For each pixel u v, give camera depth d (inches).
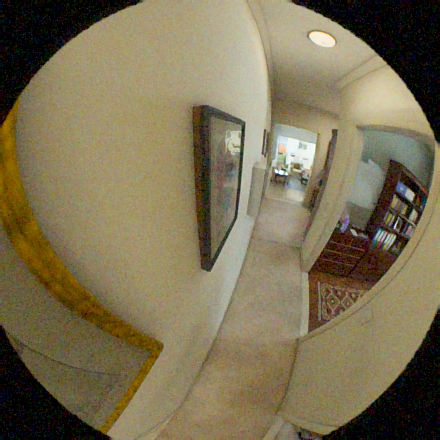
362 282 66.21
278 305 65.75
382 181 39.84
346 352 17.06
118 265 4.72
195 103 6.43
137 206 5.20
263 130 49.47
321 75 30.28
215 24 2.94
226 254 26.76
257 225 123.96
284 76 47.64
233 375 38.23
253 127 25.85
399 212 37.69
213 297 25.18
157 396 8.39
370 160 39.47
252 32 8.97
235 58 8.37
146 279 6.56
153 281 7.17
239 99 13.23
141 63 2.35
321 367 22.23
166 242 7.76
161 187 6.32
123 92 2.64
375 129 20.16
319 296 66.15
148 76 3.03
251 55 12.67
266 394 28.30
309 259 76.27
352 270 67.92
